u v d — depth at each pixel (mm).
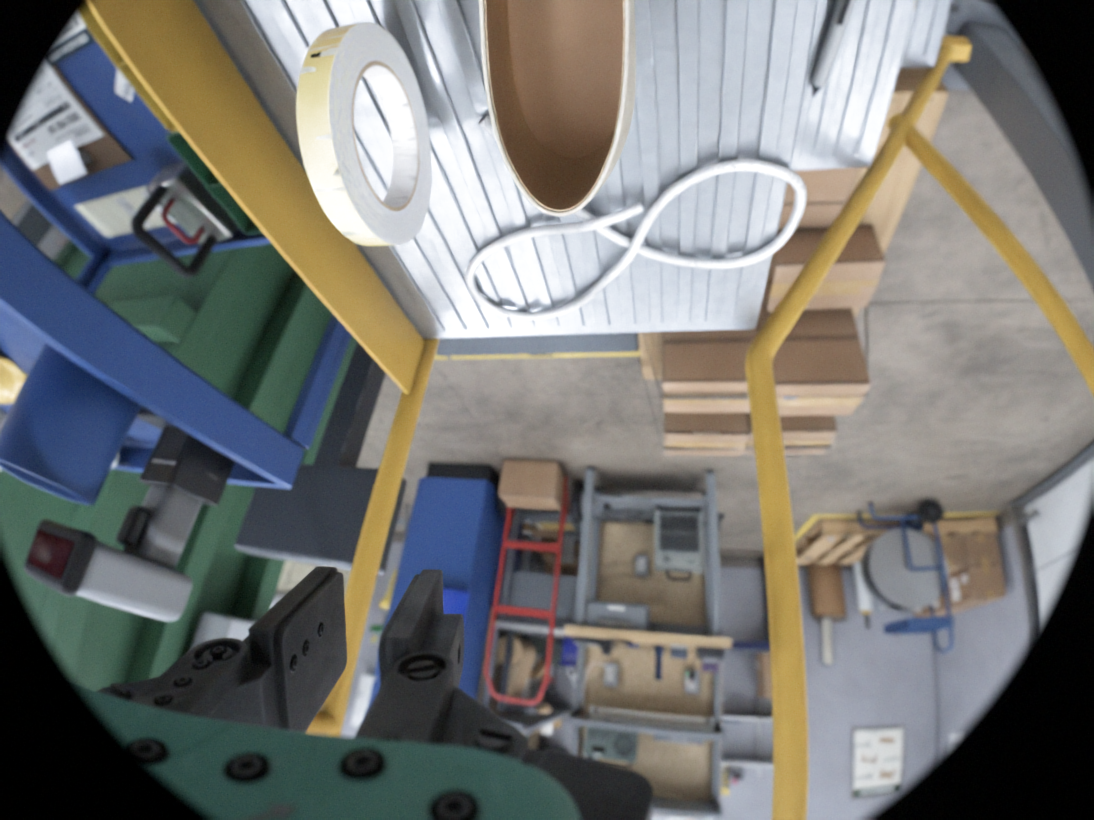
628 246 396
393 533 652
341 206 242
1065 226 580
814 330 1176
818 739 3572
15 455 256
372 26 247
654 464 2761
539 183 227
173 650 882
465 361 2038
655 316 480
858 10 427
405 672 94
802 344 1166
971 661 3085
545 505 2898
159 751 51
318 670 117
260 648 99
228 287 1079
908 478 2569
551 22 216
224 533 1117
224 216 661
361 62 240
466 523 2908
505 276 456
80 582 283
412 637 102
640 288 453
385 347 488
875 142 542
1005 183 1030
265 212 336
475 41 283
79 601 709
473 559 2782
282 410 1330
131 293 1121
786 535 379
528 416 2420
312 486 669
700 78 286
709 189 353
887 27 433
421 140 316
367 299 459
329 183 232
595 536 3043
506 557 3538
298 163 368
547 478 2821
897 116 614
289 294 1332
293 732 63
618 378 2009
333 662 126
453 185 378
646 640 2305
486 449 2869
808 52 262
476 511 2935
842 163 573
